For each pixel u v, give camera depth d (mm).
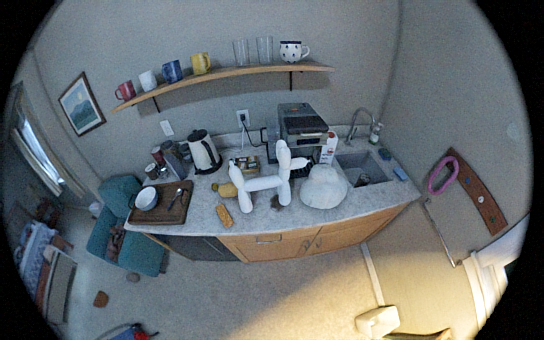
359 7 403
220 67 649
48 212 1098
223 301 967
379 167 810
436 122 433
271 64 536
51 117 411
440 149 435
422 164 569
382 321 596
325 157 746
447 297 218
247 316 872
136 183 1085
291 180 748
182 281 1074
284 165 480
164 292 964
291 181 744
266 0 422
